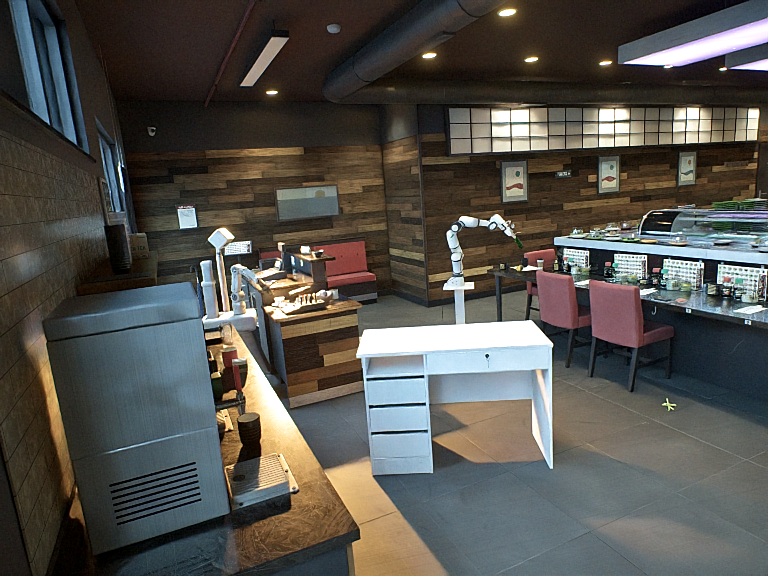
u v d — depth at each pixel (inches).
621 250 173.72
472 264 282.73
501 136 275.73
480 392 127.45
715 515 94.46
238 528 46.34
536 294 223.43
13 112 49.48
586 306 184.08
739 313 124.83
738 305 131.97
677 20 178.51
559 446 122.84
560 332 188.71
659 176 335.14
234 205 269.56
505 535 93.31
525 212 292.99
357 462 122.42
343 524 45.80
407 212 281.55
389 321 252.02
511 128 276.95
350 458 124.55
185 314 43.48
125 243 75.41
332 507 48.42
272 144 272.93
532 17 163.30
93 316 40.56
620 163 317.23
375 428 113.60
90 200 93.12
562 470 112.68
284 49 178.07
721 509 95.98
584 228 314.18
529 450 122.06
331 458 125.21
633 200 328.61
